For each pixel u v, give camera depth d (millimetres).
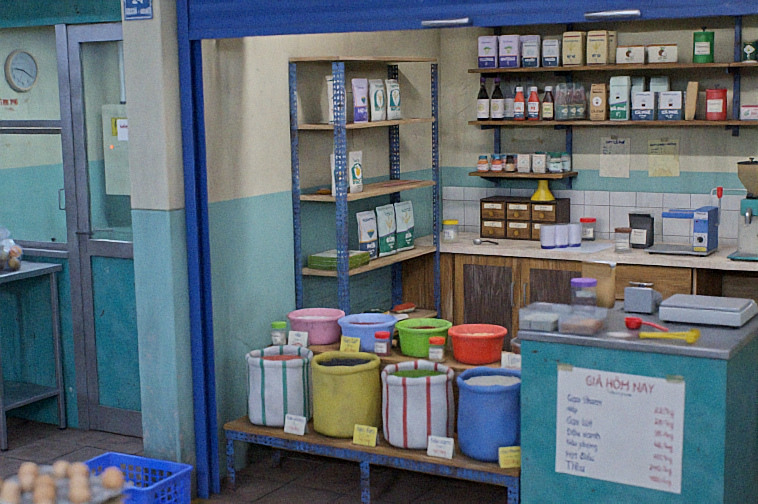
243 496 4980
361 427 4703
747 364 4177
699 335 4044
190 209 4785
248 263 5298
